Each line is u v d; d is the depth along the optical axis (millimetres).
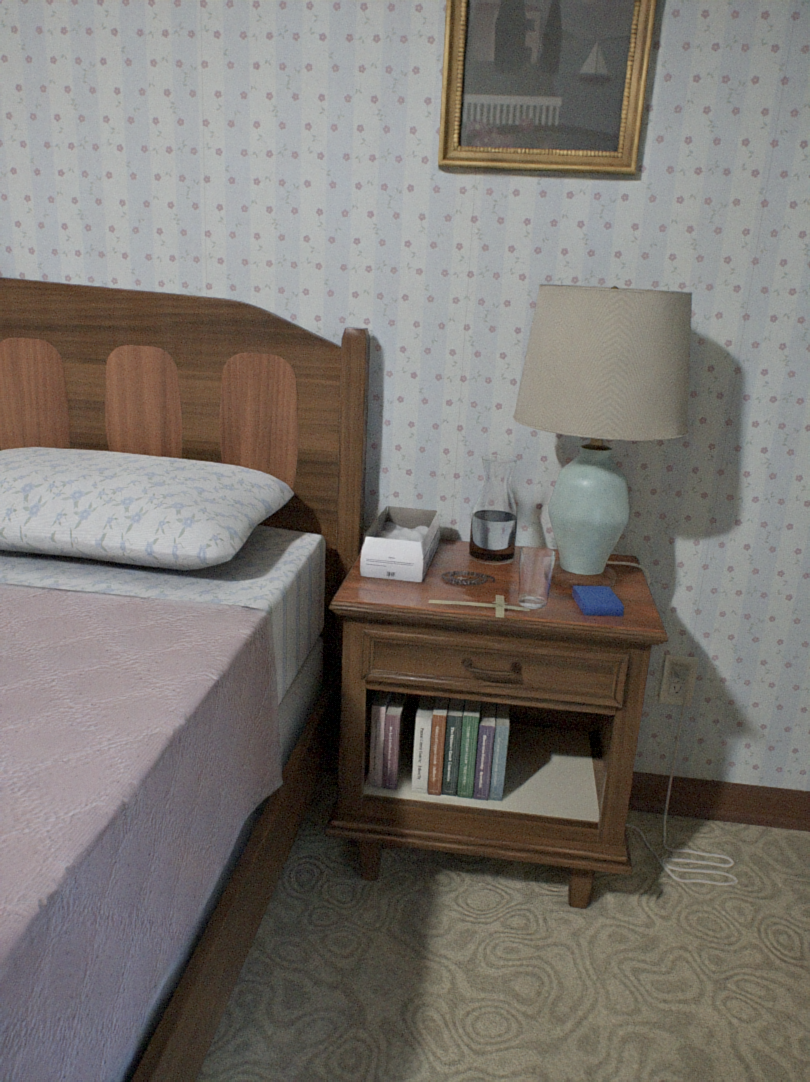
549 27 1525
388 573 1561
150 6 1610
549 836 1579
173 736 983
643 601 1524
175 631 1240
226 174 1681
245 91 1633
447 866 1737
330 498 1785
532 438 1756
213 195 1696
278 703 1479
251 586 1442
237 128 1654
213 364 1734
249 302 1749
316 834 1813
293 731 1611
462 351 1723
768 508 1737
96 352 1758
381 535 1684
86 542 1419
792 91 1518
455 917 1602
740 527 1755
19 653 1152
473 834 1581
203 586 1431
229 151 1668
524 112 1574
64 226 1751
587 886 1620
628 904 1658
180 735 1001
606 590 1512
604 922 1609
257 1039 1330
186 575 1476
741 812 1931
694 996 1453
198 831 1087
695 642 1840
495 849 1564
